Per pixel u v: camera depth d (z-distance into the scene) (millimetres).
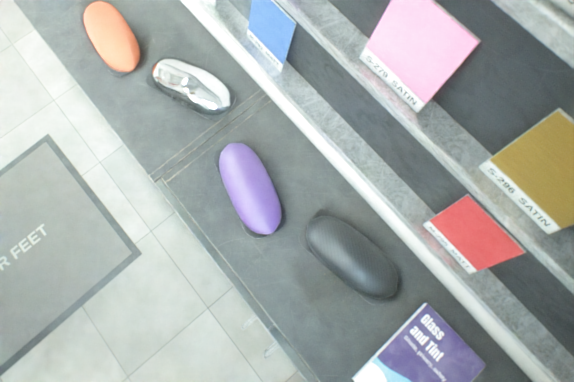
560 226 558
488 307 794
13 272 1838
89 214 1901
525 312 800
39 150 2000
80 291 1804
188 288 1797
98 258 1842
